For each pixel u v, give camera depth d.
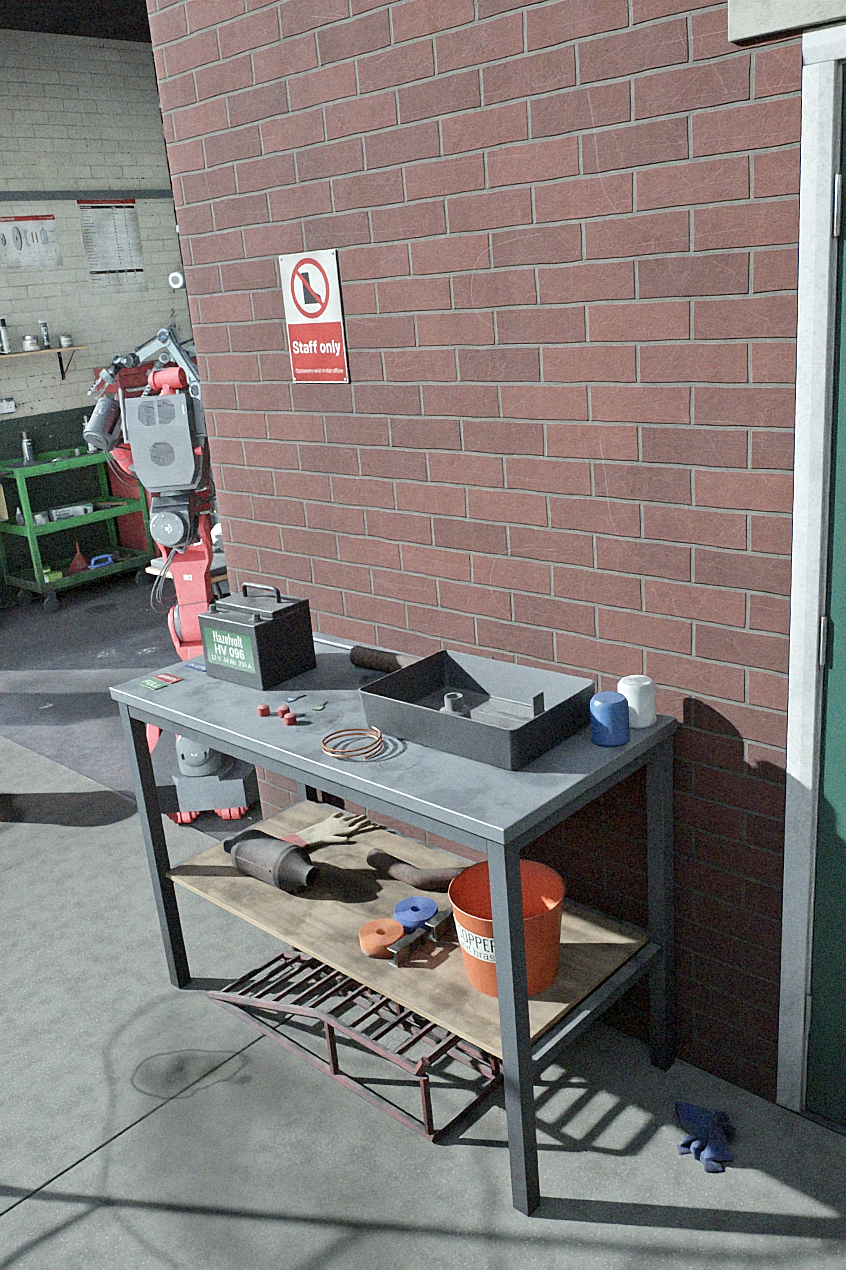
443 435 2.380
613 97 1.878
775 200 1.738
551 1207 2.067
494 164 2.086
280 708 2.306
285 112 2.428
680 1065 2.404
